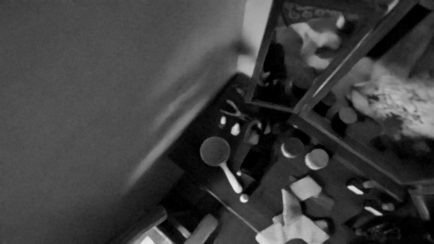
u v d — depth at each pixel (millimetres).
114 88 434
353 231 712
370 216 785
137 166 764
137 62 442
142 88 509
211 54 694
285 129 890
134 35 393
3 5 227
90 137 467
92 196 634
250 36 773
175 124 810
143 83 500
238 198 804
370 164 804
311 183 806
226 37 706
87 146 477
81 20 301
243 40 814
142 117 589
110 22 338
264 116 908
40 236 544
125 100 485
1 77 265
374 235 742
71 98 366
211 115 909
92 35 327
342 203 799
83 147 468
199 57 641
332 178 828
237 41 803
